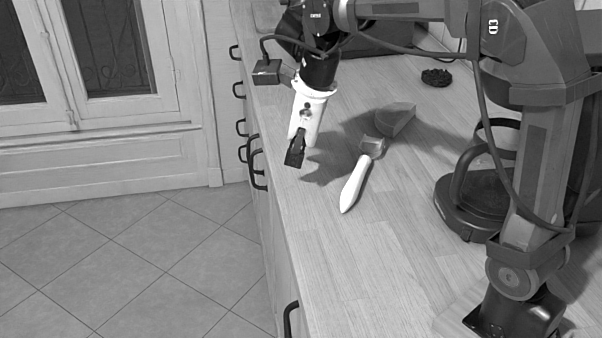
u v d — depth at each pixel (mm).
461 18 492
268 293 1871
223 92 2162
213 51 2047
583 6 946
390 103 1155
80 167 2232
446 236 825
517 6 445
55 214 2242
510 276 566
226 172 2400
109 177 2299
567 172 524
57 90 2033
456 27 500
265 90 1269
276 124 1127
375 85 1294
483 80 713
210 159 2331
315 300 714
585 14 741
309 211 877
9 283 1911
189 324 1756
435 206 871
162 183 2366
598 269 766
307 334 694
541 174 505
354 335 666
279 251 1272
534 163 507
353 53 1419
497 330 629
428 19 548
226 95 2173
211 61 2070
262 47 755
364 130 1106
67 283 1911
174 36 2012
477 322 661
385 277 751
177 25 1953
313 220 857
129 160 2264
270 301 1840
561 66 454
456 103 1213
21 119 2092
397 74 1351
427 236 825
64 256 2028
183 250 2056
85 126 2163
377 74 1350
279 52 1477
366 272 759
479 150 738
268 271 1653
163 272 1956
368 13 610
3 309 1811
